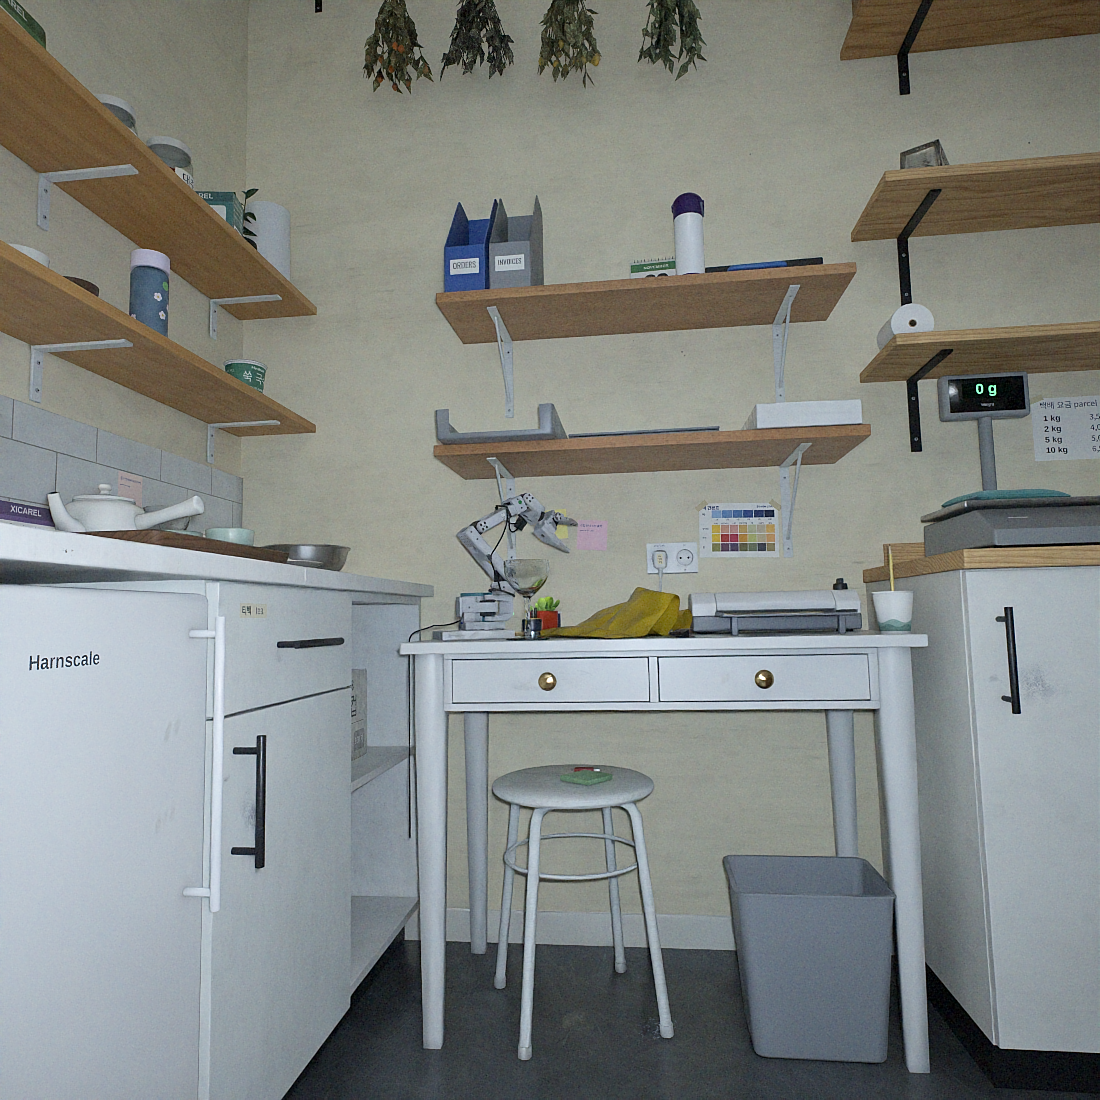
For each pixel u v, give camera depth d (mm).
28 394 1330
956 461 1810
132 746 804
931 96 1896
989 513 1389
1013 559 1232
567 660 1424
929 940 1467
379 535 1971
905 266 1856
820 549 1831
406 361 2005
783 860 1531
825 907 1323
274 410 1773
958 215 1766
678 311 1800
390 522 1970
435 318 2006
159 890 841
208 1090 920
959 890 1317
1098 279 1807
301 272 2065
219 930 953
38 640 683
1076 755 1210
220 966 953
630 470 1873
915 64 1908
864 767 1774
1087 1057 1225
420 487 1969
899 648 1340
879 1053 1309
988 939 1214
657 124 1978
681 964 1700
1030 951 1193
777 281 1648
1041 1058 1233
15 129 1243
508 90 2038
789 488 1849
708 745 1822
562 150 2004
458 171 2035
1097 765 1205
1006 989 1192
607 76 2007
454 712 1905
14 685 656
